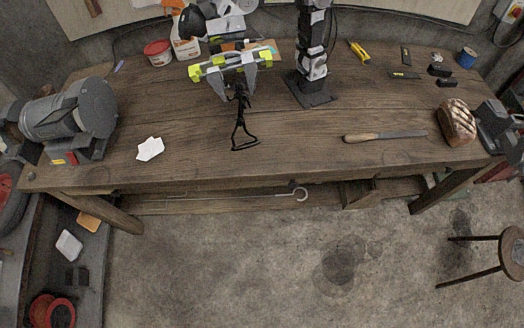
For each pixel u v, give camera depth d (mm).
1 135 473
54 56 816
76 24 698
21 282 585
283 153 631
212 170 614
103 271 1146
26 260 637
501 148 578
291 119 687
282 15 823
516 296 1015
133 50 895
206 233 1422
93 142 590
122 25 776
